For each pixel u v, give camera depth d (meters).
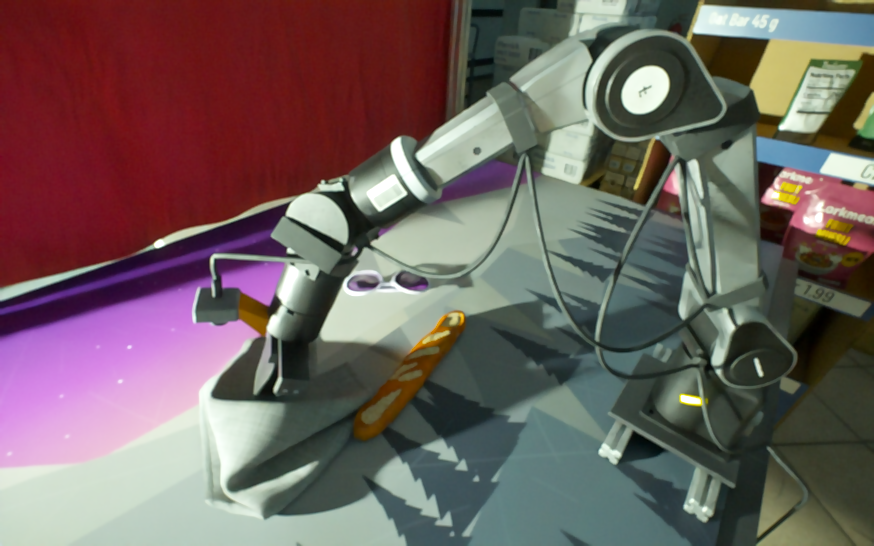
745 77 1.174
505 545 0.370
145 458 0.422
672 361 0.444
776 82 1.136
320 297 0.370
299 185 0.953
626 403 0.475
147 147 0.704
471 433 0.463
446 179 0.310
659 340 0.318
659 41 0.228
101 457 0.421
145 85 0.663
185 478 0.407
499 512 0.393
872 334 1.700
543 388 0.521
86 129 0.616
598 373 0.546
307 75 0.878
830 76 0.937
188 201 0.788
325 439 0.430
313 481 0.402
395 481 0.414
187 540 0.362
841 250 0.948
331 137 0.997
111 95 0.636
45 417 0.456
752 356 0.357
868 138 0.983
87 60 0.596
